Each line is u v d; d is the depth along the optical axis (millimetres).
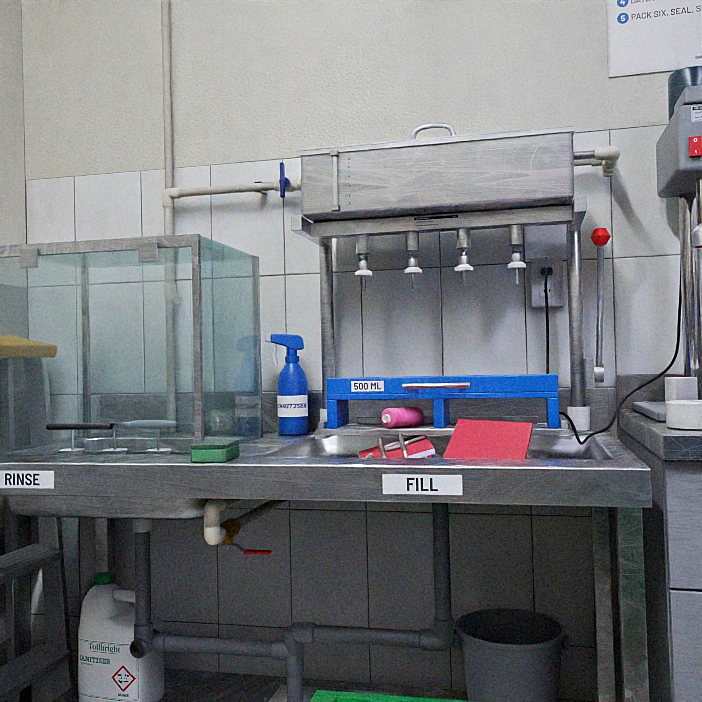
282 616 1937
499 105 1833
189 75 2019
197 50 2014
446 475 1226
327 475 1272
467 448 1446
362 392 1612
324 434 1610
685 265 1642
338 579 1905
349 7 1922
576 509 1778
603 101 1778
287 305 1947
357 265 1906
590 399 1751
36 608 2097
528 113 1817
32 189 2121
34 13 2126
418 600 1859
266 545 1950
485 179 1526
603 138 1777
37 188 2117
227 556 1974
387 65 1897
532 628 1667
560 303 1760
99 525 1978
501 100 1832
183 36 2024
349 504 1902
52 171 2108
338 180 1596
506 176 1517
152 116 2041
